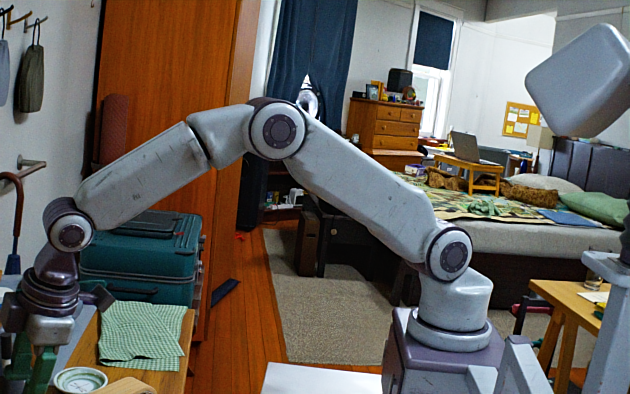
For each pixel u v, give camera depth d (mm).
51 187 2021
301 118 647
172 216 2161
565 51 335
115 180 582
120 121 2352
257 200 5072
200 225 2249
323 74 6122
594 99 326
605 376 360
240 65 3282
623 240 352
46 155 1921
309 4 5762
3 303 591
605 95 323
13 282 1176
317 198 4606
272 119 628
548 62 342
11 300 583
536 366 567
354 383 1117
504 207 4328
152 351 1173
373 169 708
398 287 3716
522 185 5051
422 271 788
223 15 2475
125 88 2479
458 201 4385
